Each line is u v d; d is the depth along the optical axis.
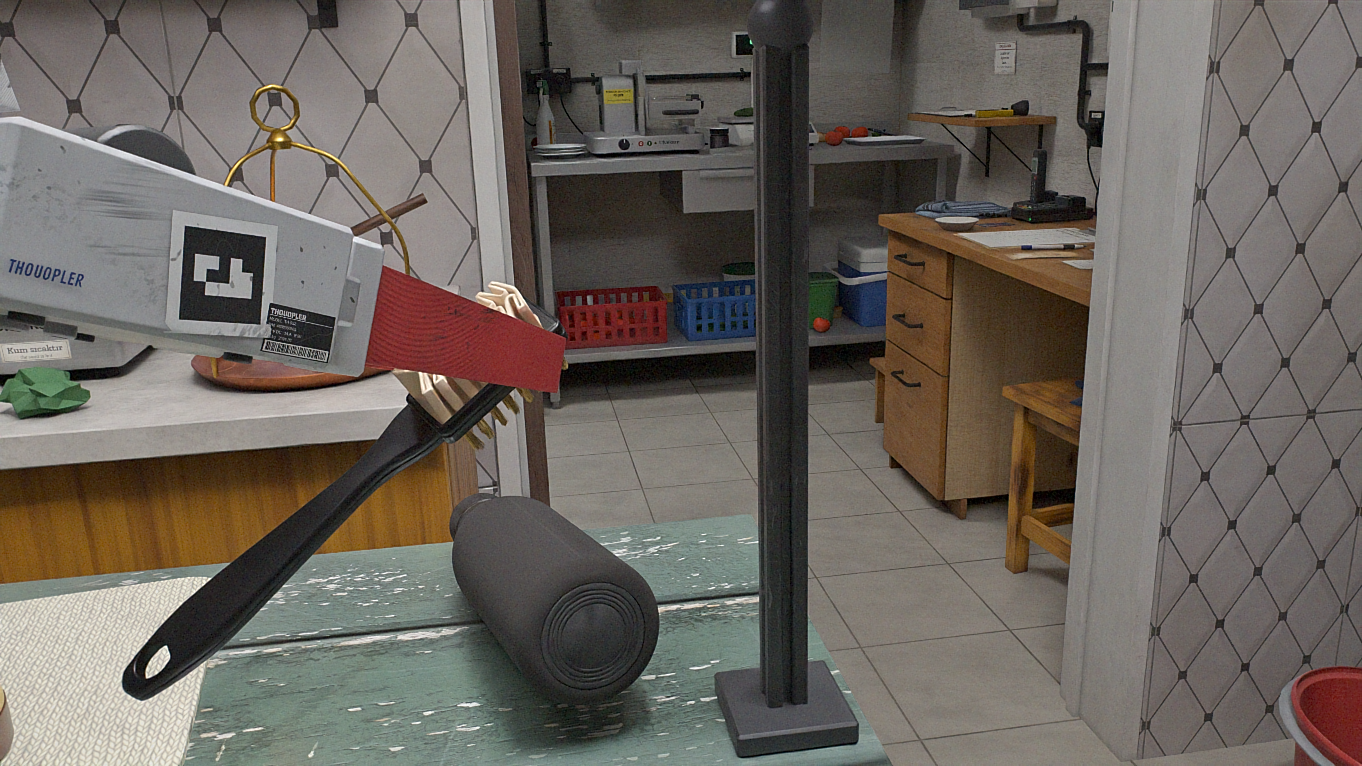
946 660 2.188
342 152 1.375
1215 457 1.718
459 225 1.425
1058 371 2.783
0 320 0.224
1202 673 1.833
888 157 3.816
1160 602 1.778
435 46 1.359
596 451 3.457
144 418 0.906
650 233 4.409
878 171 4.496
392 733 0.540
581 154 3.937
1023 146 3.413
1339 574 1.823
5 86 0.211
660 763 0.510
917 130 4.264
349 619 0.656
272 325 0.227
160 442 0.895
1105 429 1.823
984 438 2.801
